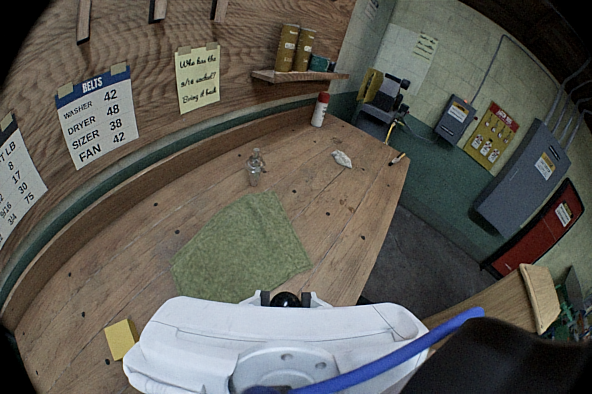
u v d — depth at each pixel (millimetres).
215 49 417
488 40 761
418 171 1943
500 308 593
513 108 950
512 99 914
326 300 441
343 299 451
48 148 149
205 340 91
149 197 498
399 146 1929
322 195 687
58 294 193
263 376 77
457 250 2005
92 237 343
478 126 1286
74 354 133
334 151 890
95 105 226
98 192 348
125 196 416
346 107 1702
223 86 538
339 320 125
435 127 1508
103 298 270
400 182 895
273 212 578
